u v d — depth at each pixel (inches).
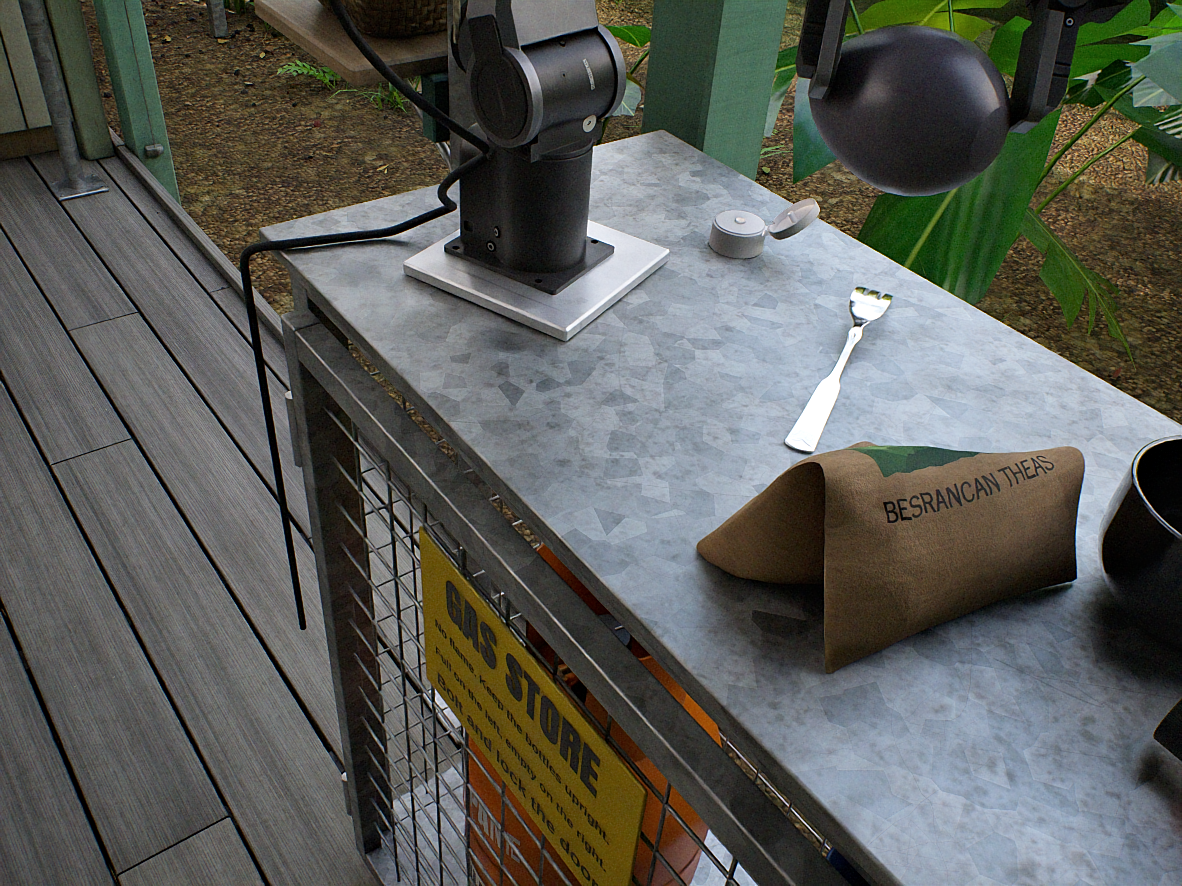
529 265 27.63
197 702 57.47
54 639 60.04
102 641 60.19
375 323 26.34
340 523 34.39
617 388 24.95
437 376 24.79
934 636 19.60
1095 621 20.20
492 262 28.02
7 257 91.32
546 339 26.35
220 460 72.92
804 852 18.01
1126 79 102.32
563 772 24.77
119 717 56.37
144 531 67.14
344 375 27.63
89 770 53.81
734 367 26.00
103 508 68.47
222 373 80.68
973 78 13.99
